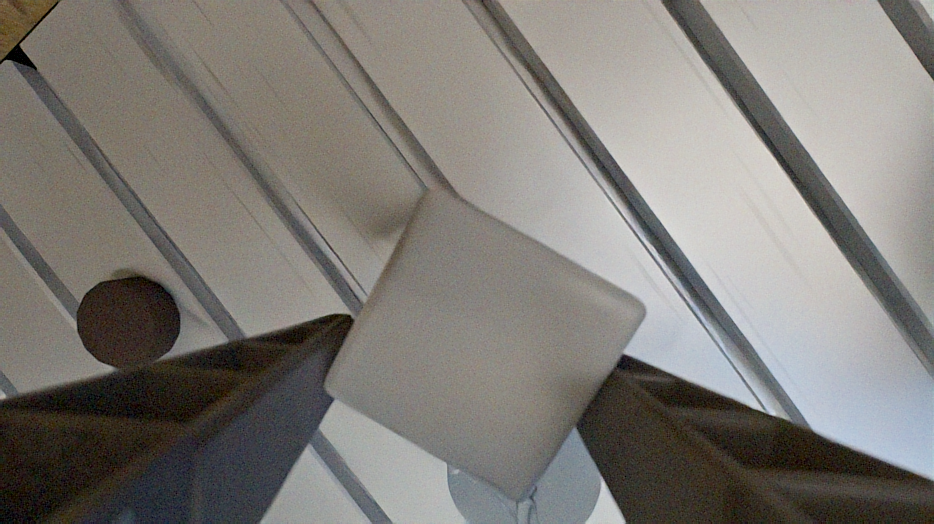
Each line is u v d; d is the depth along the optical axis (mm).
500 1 153
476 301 69
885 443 157
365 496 191
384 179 164
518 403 70
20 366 191
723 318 161
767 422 54
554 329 68
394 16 157
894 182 147
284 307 175
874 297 152
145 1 166
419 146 163
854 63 144
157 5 166
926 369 153
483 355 70
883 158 146
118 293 167
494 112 157
